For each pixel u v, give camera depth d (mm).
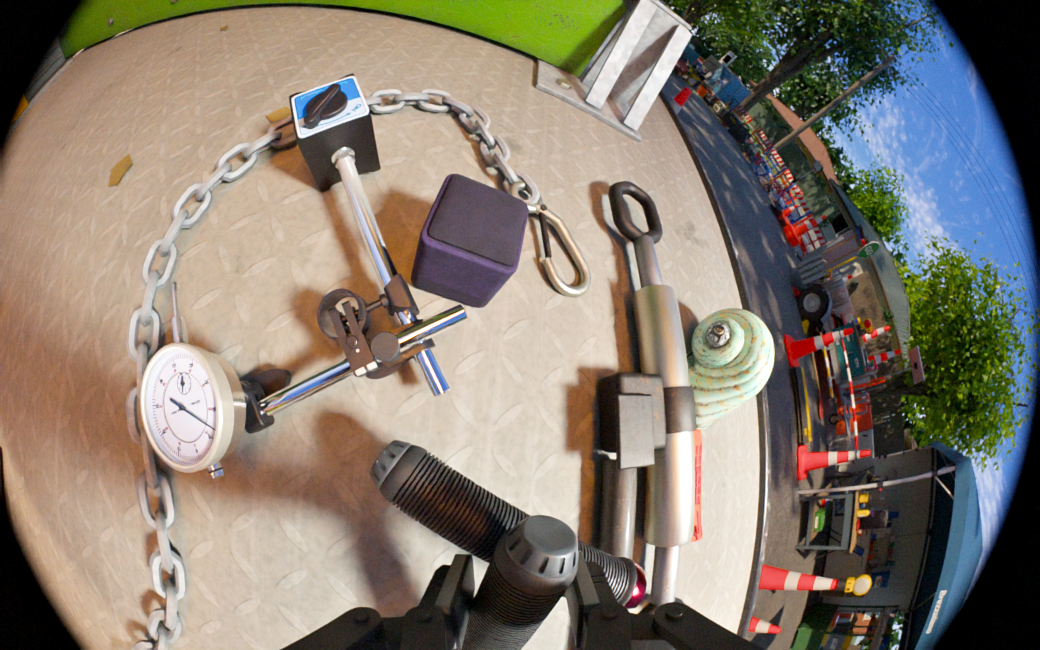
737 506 262
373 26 298
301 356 159
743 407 317
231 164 154
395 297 148
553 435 206
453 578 84
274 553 112
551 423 208
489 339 211
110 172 99
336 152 165
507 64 369
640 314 249
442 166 247
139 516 72
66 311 67
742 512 263
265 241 167
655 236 284
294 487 133
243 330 147
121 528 58
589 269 260
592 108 390
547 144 318
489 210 167
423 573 143
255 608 90
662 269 323
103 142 93
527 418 203
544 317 235
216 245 150
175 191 140
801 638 1374
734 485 269
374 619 57
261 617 89
